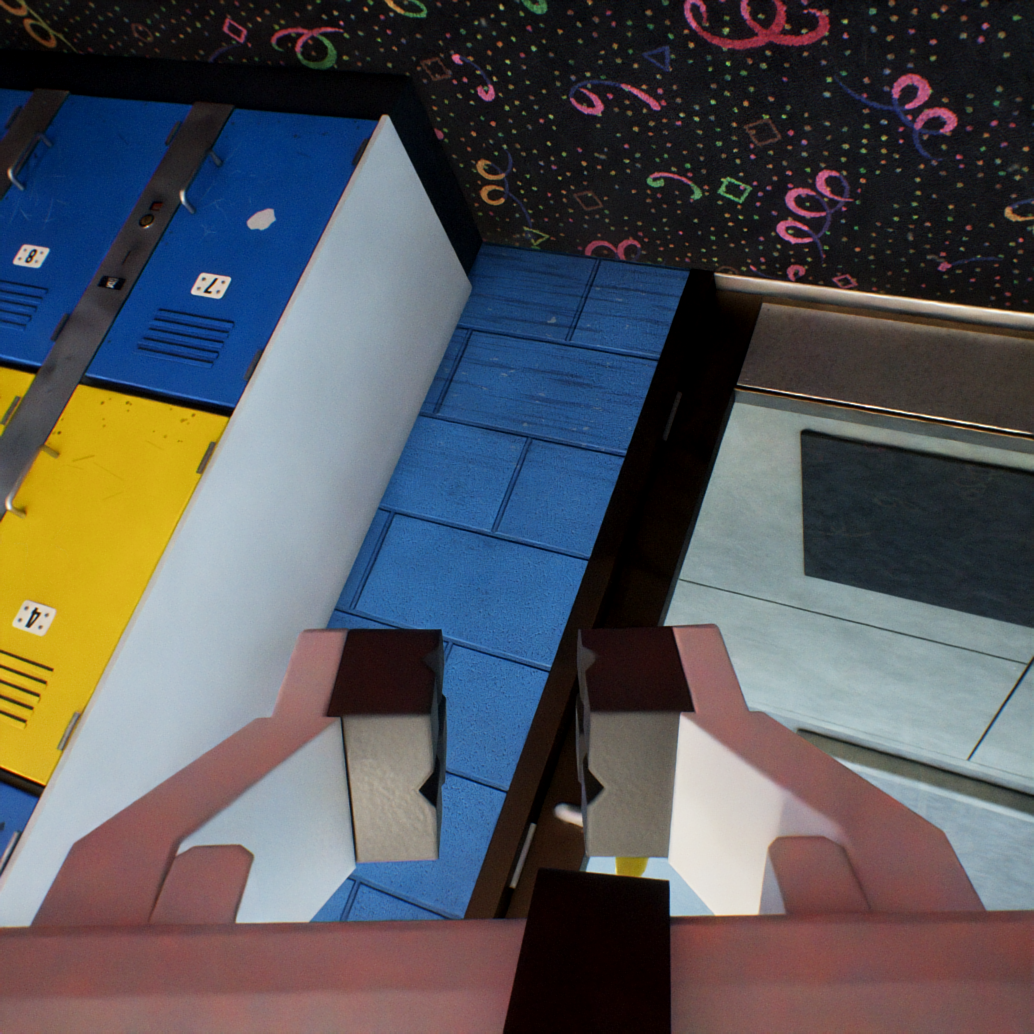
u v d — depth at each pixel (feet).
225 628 5.001
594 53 4.976
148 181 5.617
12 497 4.724
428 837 0.321
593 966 0.177
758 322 6.137
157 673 4.609
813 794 0.262
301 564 5.496
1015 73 4.281
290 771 0.281
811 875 0.236
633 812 0.318
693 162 5.431
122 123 5.874
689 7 4.542
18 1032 0.171
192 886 0.233
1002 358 5.644
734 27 4.556
